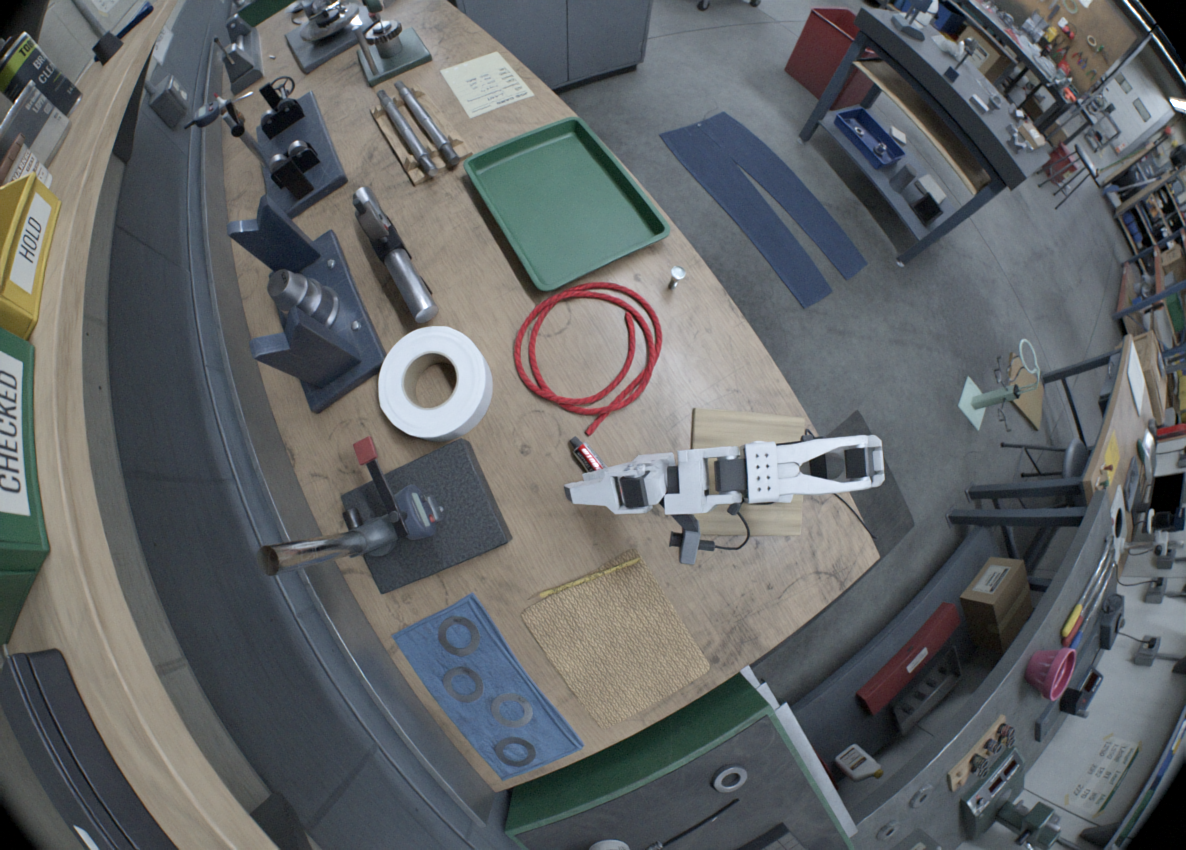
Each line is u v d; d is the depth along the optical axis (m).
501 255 0.647
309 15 0.712
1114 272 1.821
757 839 0.429
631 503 0.397
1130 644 0.400
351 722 0.404
